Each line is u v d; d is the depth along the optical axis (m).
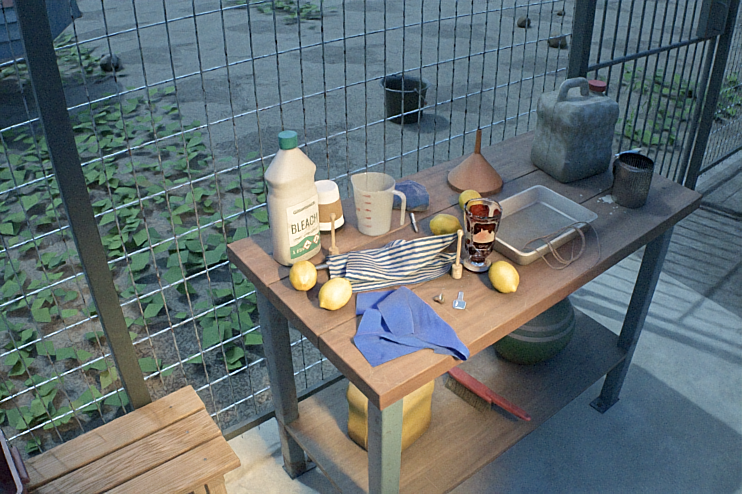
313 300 1.203
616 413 1.953
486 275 1.261
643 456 1.802
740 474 1.709
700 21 2.426
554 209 1.462
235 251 1.341
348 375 1.077
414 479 1.493
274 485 1.763
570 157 1.532
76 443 1.364
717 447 1.804
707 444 1.817
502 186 1.560
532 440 1.882
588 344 1.873
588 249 1.332
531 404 1.684
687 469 1.746
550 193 1.467
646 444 1.839
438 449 1.568
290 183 1.186
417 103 3.778
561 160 1.546
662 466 1.764
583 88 1.518
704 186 3.225
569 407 1.986
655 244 1.619
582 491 1.714
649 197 1.520
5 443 1.161
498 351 1.783
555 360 1.821
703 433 1.856
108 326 1.313
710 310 2.363
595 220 1.430
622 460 1.796
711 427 1.873
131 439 1.382
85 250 1.198
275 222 1.241
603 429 1.902
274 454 1.857
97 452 1.346
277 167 1.182
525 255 1.250
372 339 1.102
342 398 1.718
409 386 1.043
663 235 1.587
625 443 1.849
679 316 2.340
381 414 1.116
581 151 1.536
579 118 1.470
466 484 1.758
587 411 1.968
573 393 1.710
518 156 1.704
